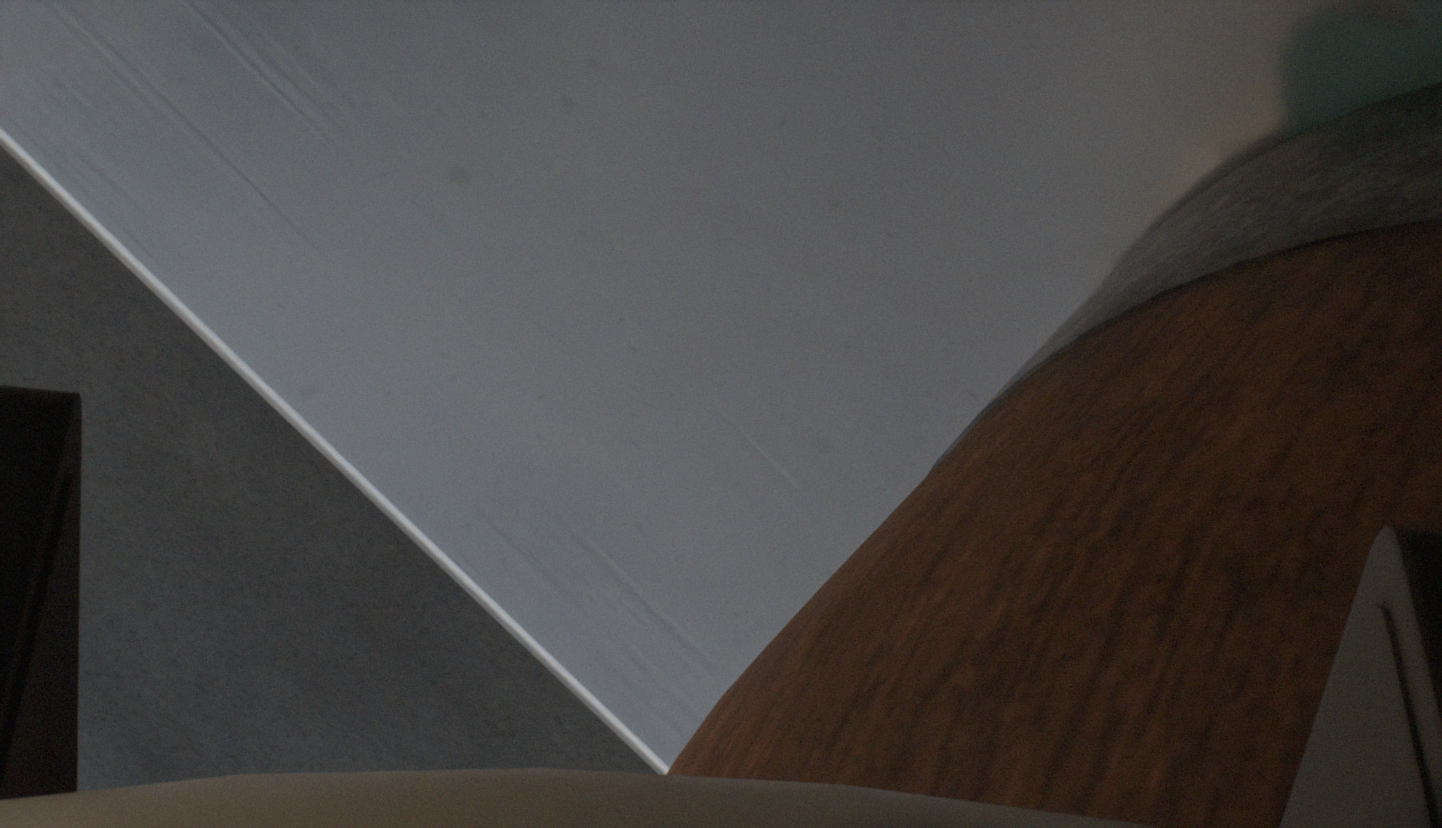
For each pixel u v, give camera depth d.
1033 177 0.232
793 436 0.258
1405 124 0.207
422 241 0.258
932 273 0.241
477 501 0.276
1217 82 0.221
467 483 0.275
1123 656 0.162
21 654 0.081
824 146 0.237
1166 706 0.157
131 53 0.256
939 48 0.228
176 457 1.704
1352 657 0.092
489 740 1.763
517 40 0.241
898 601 0.180
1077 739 0.159
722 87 0.237
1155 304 0.202
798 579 0.268
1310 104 0.219
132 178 0.266
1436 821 0.083
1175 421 0.179
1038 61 0.225
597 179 0.247
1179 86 0.222
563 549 0.276
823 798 0.060
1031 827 0.060
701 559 0.271
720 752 0.184
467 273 0.259
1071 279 0.237
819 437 0.257
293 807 0.059
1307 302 0.187
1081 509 0.175
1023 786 0.158
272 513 1.705
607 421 0.264
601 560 0.275
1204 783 0.153
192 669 1.820
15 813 0.060
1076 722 0.160
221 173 0.262
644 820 0.058
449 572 0.285
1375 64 0.215
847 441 0.256
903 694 0.170
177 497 1.725
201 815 0.058
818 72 0.233
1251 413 0.176
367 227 0.260
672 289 0.252
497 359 0.264
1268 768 0.152
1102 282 0.225
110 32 0.256
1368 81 0.216
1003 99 0.228
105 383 1.686
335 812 0.058
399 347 0.267
